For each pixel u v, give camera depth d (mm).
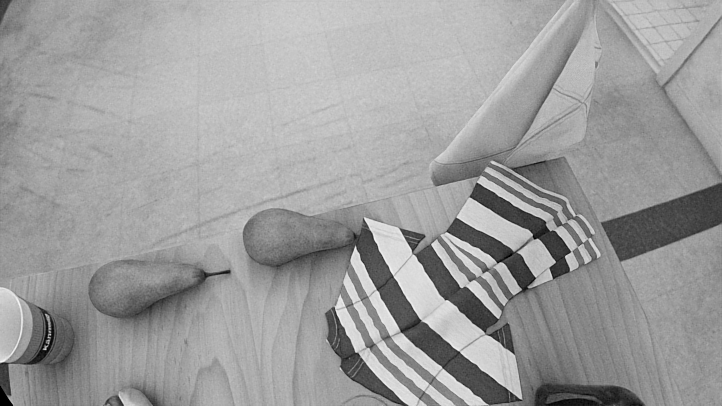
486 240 505
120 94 1668
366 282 486
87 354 435
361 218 534
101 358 434
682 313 1188
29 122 1593
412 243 513
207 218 1370
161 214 1376
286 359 442
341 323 460
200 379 428
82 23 1930
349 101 1643
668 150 1519
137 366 432
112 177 1452
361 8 1950
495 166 575
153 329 455
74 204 1390
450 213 538
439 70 1734
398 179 1452
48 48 1839
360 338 445
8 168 1468
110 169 1471
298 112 1613
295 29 1871
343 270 497
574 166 1481
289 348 449
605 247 511
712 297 1209
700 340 1138
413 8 1950
